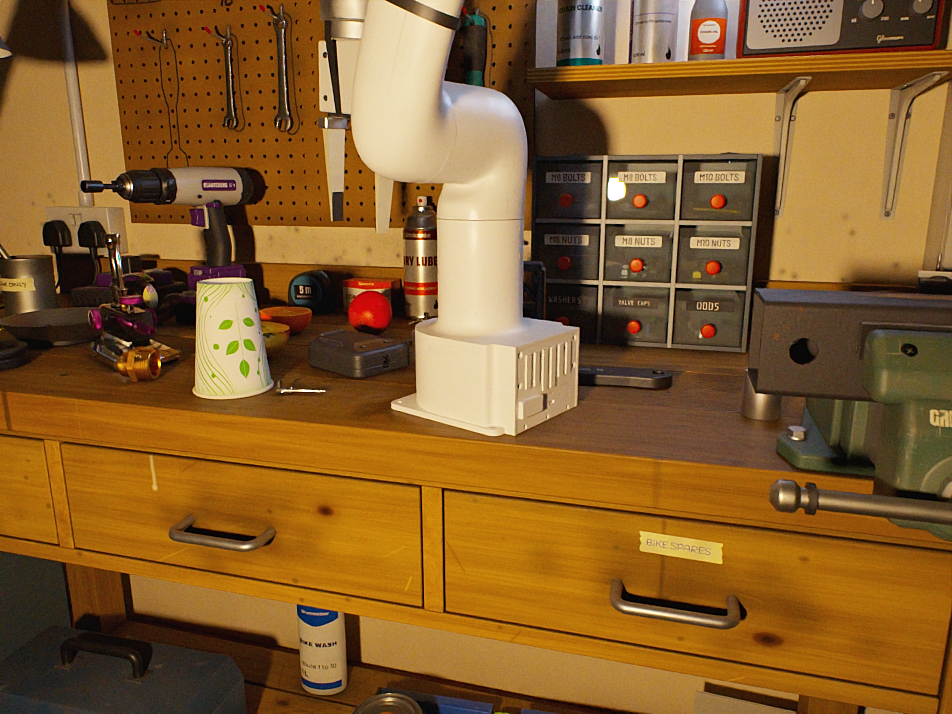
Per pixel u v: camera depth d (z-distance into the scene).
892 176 0.948
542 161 0.923
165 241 1.302
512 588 0.636
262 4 1.124
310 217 1.182
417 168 0.534
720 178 0.840
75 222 1.298
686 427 0.608
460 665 1.328
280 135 1.165
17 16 1.284
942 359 0.371
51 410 0.698
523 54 1.031
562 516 0.607
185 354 0.869
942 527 0.372
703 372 0.789
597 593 0.614
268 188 1.192
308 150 1.157
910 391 0.372
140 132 1.237
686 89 0.940
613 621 0.616
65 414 0.694
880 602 0.549
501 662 1.301
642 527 0.589
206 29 1.093
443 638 1.325
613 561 0.603
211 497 0.709
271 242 1.242
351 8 0.658
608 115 1.041
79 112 1.275
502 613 0.645
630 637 0.615
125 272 1.159
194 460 0.705
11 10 1.285
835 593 0.557
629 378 0.727
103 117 1.281
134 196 0.948
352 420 0.625
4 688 1.024
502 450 0.573
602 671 1.247
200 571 0.735
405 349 0.798
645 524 0.588
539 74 0.878
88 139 1.300
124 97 1.236
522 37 1.026
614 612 0.613
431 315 1.088
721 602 0.585
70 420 0.694
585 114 1.050
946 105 0.917
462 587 0.651
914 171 0.950
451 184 0.621
